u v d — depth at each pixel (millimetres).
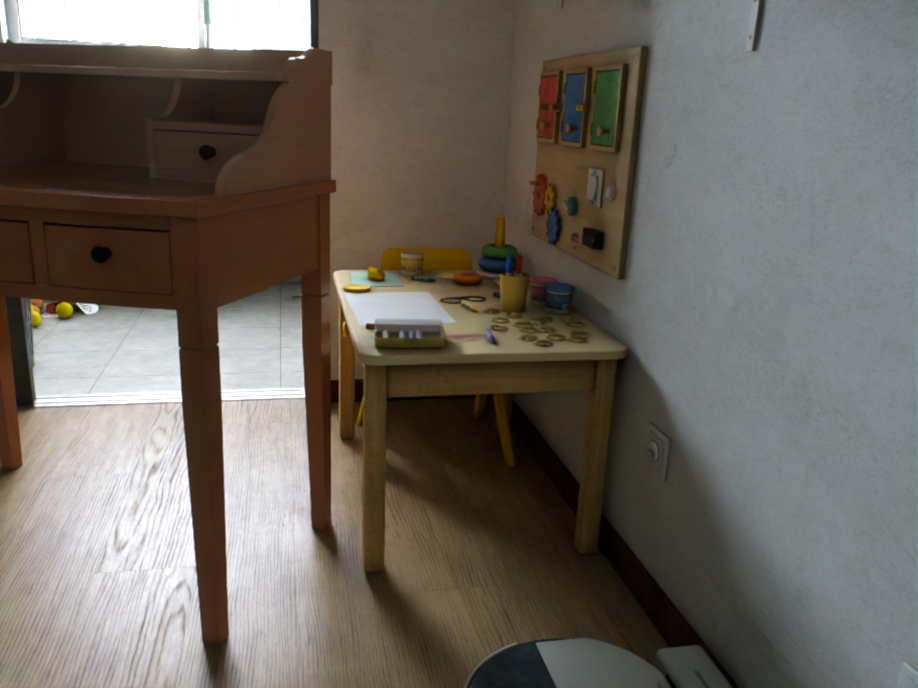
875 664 950
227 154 1414
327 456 1746
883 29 916
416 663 1371
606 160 1666
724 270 1257
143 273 1227
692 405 1365
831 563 1023
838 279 999
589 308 1816
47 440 2182
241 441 2231
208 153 1398
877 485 941
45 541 1692
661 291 1468
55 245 1235
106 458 2090
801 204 1067
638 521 1585
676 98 1397
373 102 2321
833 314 1010
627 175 1567
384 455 1555
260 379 2735
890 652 926
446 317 1747
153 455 2120
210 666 1341
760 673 1184
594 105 1695
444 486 2018
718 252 1273
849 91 973
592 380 1618
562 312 1816
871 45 935
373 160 2369
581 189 1808
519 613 1520
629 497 1625
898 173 898
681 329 1397
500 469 2128
